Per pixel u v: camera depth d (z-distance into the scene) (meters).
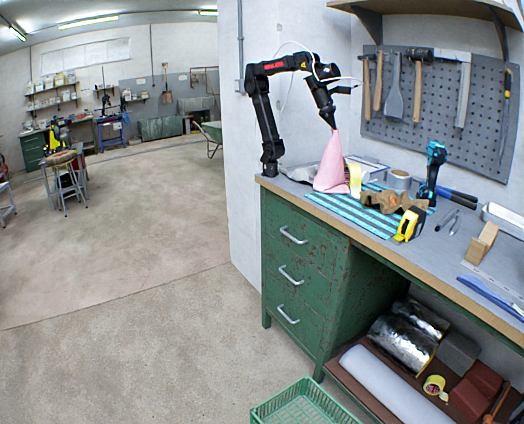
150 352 1.399
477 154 0.850
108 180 3.981
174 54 6.176
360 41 1.180
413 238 0.699
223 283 1.938
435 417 0.715
